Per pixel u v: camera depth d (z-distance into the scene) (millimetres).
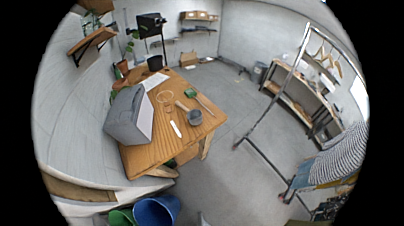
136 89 312
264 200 769
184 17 1489
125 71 715
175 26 1746
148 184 400
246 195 857
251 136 1374
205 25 2129
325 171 217
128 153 324
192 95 523
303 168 589
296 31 788
